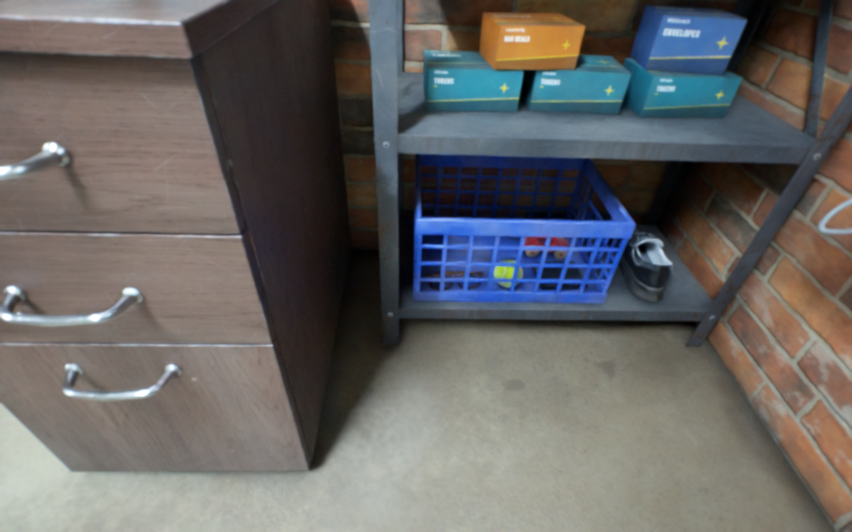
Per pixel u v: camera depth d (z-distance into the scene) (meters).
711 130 0.781
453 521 0.743
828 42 0.783
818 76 0.770
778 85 0.889
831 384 0.768
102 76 0.343
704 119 0.823
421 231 0.860
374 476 0.797
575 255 1.127
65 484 0.765
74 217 0.425
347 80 1.004
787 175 0.865
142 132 0.373
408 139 0.715
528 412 0.912
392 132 0.704
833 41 0.774
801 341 0.828
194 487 0.769
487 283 1.029
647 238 1.020
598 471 0.821
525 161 1.094
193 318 0.518
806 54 0.827
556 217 1.260
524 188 1.197
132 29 0.305
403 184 1.180
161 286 0.485
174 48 0.314
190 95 0.354
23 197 0.410
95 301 0.497
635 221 1.276
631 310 0.989
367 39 0.951
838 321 0.757
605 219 1.269
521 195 1.211
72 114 0.361
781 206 0.814
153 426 0.665
